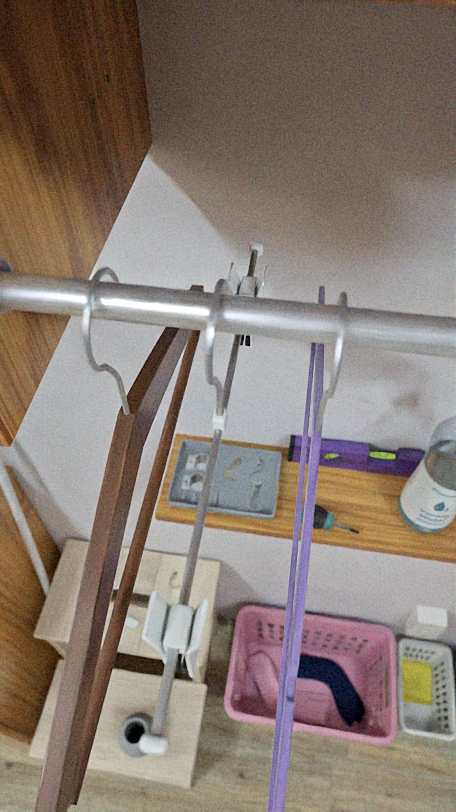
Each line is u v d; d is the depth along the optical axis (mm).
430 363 749
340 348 254
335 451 897
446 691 1556
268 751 1565
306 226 613
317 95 505
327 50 475
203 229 638
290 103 514
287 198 590
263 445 964
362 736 1395
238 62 493
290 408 876
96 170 427
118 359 847
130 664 1703
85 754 345
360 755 1558
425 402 814
